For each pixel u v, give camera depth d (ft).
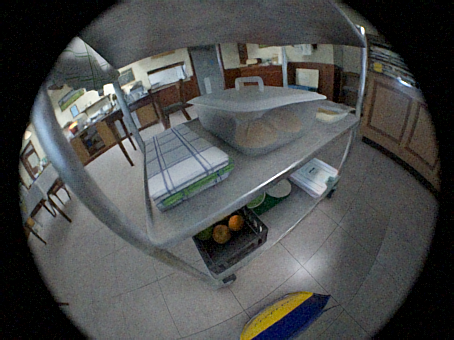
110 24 0.172
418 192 1.487
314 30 0.617
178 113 11.341
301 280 1.519
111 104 7.890
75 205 3.912
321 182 1.771
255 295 1.511
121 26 0.240
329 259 1.611
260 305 1.386
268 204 1.815
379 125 2.711
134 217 2.932
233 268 1.285
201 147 0.787
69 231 2.723
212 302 1.504
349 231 1.816
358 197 2.244
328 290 1.267
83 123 7.059
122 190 3.910
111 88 7.533
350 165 3.004
